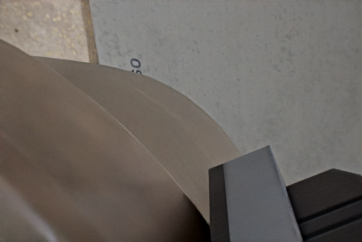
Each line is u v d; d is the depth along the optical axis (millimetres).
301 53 357
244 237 66
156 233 76
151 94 138
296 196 82
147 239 74
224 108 391
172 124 129
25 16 430
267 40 360
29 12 427
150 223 76
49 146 74
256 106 383
